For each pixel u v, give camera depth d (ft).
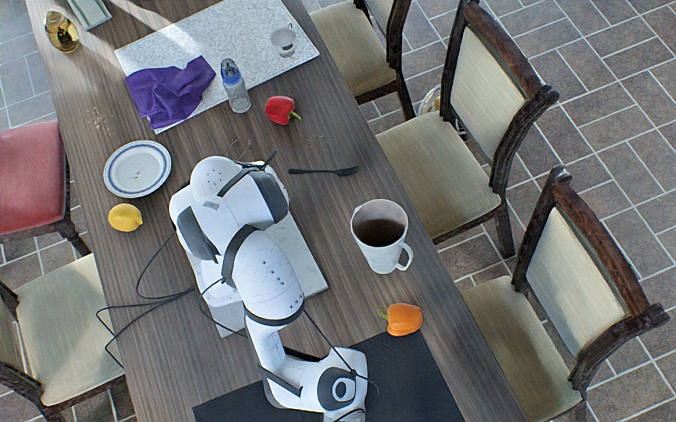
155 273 7.137
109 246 7.338
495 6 11.701
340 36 9.603
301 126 7.801
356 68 9.311
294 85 8.079
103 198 7.624
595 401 8.609
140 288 7.076
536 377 7.209
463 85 8.103
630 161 10.096
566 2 11.586
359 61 9.356
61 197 8.908
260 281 4.764
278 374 5.374
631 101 10.566
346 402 5.266
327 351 6.576
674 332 8.901
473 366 6.373
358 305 6.757
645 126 10.340
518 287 7.615
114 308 7.002
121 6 8.952
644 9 11.354
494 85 7.578
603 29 11.250
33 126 9.451
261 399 6.426
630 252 9.457
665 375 8.668
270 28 8.503
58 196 8.896
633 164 10.069
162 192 7.583
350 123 7.753
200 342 6.745
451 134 8.709
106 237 7.392
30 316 8.121
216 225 4.856
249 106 7.997
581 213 6.371
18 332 9.822
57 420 8.175
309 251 7.026
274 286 4.794
